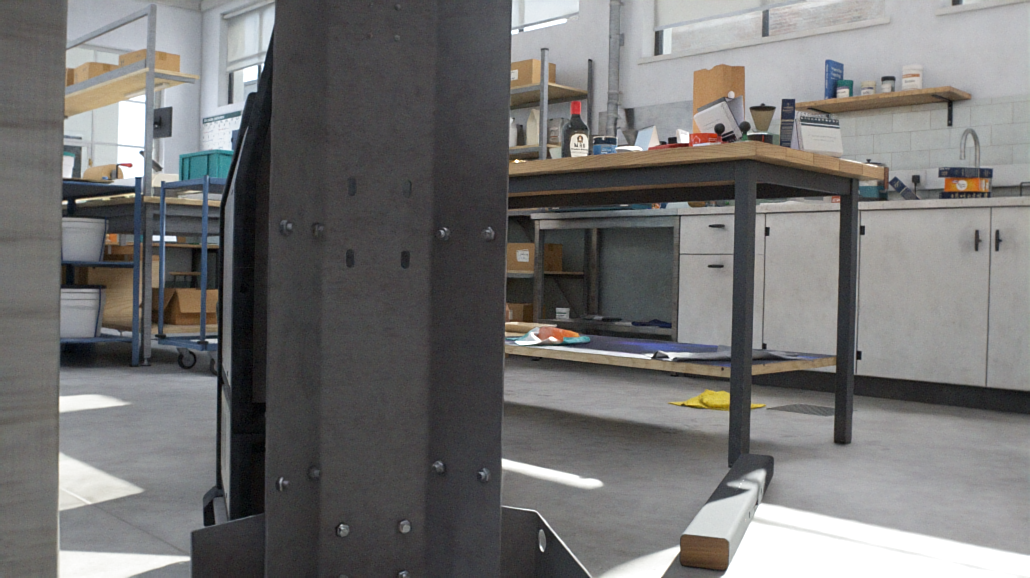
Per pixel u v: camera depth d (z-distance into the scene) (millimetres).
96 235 4989
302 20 1077
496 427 1125
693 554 1804
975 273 4053
